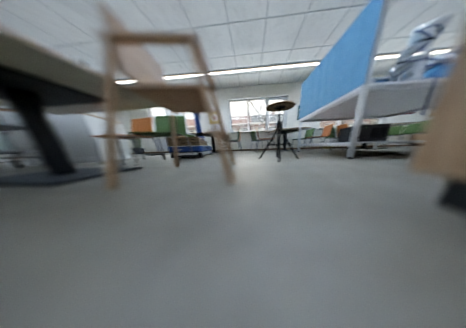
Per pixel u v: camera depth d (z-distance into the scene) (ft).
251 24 5.441
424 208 0.843
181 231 0.688
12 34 1.077
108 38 1.162
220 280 0.429
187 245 0.588
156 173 2.340
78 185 1.684
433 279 0.411
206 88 1.287
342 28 5.768
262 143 11.940
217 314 0.342
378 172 1.878
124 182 1.764
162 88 1.372
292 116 11.484
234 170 2.392
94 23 5.187
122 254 0.549
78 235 0.682
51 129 2.220
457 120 0.725
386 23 5.592
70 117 4.558
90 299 0.386
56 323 0.334
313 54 7.383
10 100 1.901
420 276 0.422
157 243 0.606
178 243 0.602
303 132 11.833
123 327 0.323
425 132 0.860
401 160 2.978
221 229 0.694
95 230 0.720
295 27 5.646
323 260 0.490
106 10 1.188
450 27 5.892
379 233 0.626
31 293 0.408
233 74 9.172
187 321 0.330
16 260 0.535
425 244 0.551
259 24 5.453
